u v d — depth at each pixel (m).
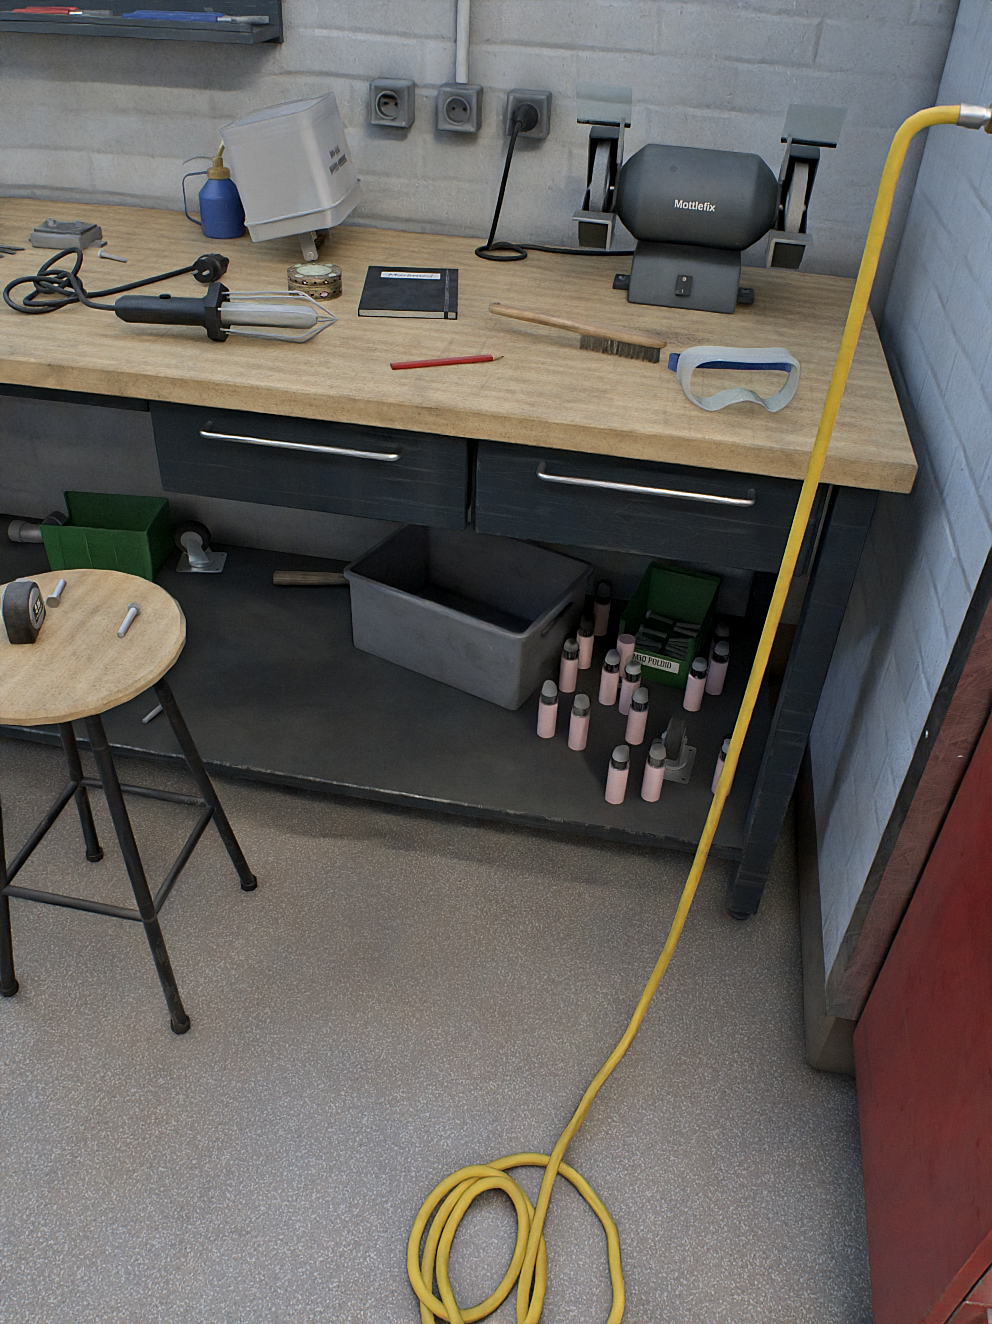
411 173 1.899
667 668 2.042
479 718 1.964
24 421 2.364
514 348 1.501
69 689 1.293
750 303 1.708
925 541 1.377
